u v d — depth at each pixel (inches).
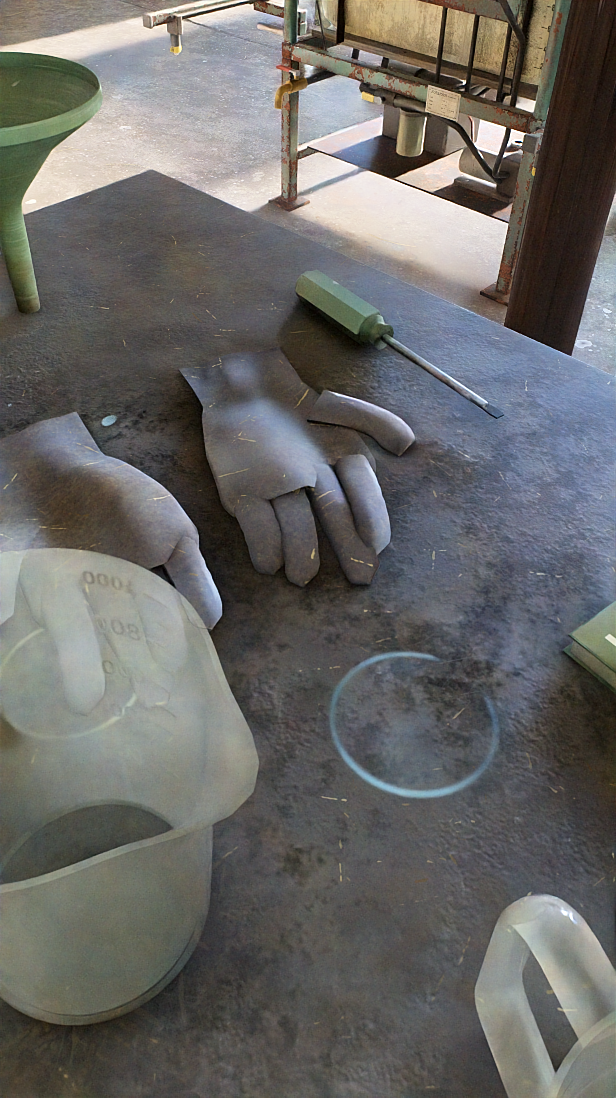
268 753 15.58
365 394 23.59
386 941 13.28
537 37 81.55
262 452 20.78
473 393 22.70
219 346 25.16
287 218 108.39
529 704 16.45
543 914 13.62
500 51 84.76
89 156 121.34
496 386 23.99
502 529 19.88
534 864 14.20
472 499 20.60
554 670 17.04
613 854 14.35
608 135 54.03
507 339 25.75
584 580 18.79
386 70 91.36
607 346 88.48
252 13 176.25
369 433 21.75
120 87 142.35
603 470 21.47
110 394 23.36
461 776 15.33
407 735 15.91
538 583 18.70
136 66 150.34
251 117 133.60
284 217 108.57
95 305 26.69
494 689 16.68
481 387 23.94
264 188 114.75
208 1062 12.07
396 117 107.19
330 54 94.99
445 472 21.30
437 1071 12.04
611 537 19.76
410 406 23.24
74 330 25.63
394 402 23.35
